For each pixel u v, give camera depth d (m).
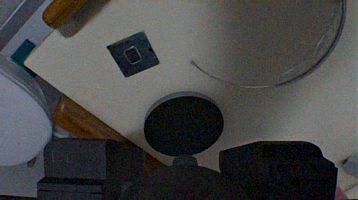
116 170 0.137
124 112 0.300
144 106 0.299
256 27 0.262
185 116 0.300
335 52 0.292
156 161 0.349
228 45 0.269
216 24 0.255
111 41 0.250
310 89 0.318
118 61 0.262
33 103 0.721
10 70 0.707
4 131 0.751
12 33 0.961
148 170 0.324
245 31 0.263
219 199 0.075
